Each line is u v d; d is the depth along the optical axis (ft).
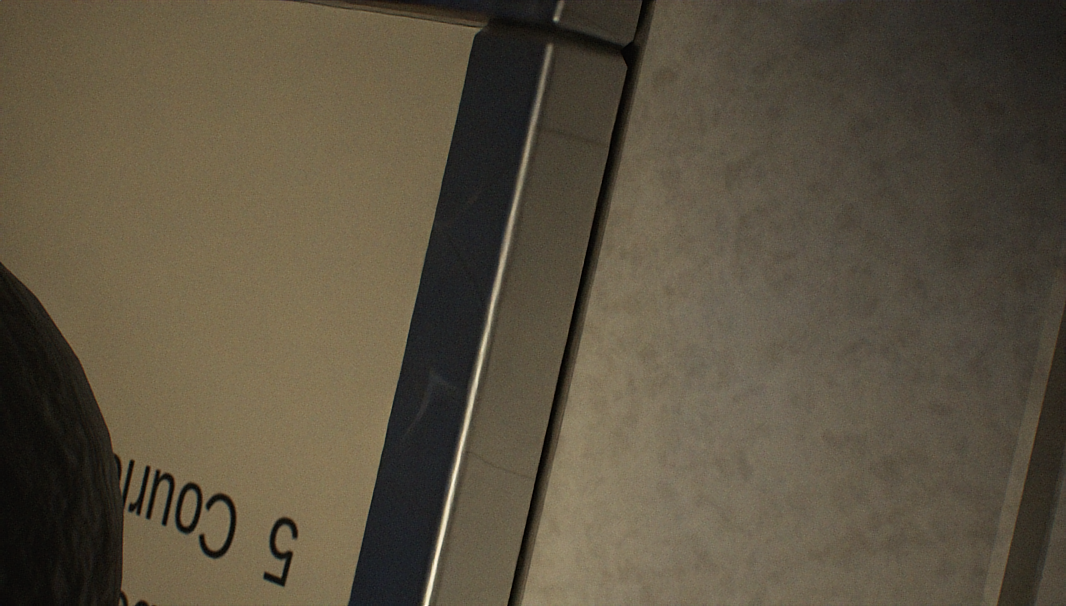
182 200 1.227
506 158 1.045
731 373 1.014
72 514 0.269
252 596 1.149
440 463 1.046
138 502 1.217
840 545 0.965
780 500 0.988
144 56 1.265
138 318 1.237
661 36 1.067
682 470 1.025
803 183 1.003
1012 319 0.927
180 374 1.208
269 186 1.183
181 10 1.249
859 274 0.978
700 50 1.051
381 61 1.141
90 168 1.283
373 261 1.126
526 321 1.049
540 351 1.055
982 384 0.932
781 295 1.002
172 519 1.197
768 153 1.018
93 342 1.260
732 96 1.035
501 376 1.046
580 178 1.055
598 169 1.059
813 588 0.971
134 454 1.224
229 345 1.186
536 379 1.056
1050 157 0.926
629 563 1.037
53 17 1.325
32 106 1.326
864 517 0.959
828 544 0.969
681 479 1.024
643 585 1.030
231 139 1.208
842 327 0.980
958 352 0.941
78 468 0.271
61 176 1.299
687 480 1.022
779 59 1.021
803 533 0.978
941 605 0.930
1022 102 0.937
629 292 1.058
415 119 1.120
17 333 0.271
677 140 1.052
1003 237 0.935
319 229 1.154
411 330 1.070
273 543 1.145
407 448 1.061
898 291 0.964
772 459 0.994
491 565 1.056
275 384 1.160
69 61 1.309
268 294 1.172
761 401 1.002
